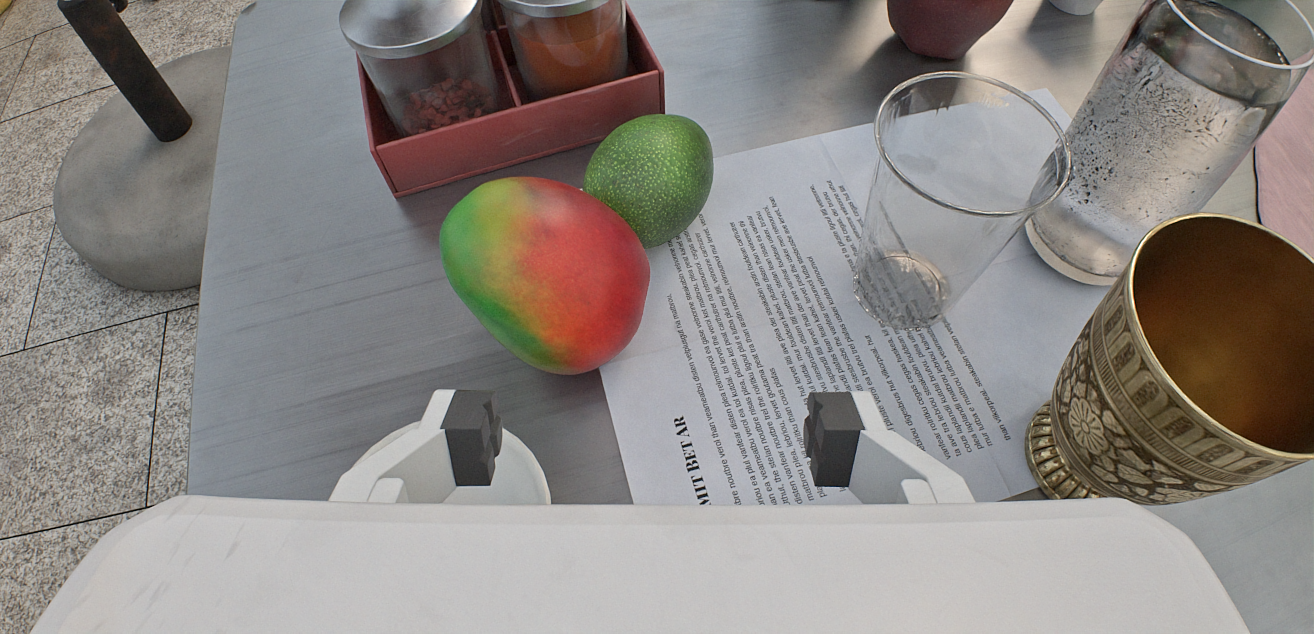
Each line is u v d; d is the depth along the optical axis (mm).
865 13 431
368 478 138
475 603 105
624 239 276
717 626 102
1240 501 268
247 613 101
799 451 286
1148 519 119
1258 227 203
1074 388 227
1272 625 242
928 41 386
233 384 309
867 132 376
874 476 155
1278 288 210
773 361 307
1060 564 111
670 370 306
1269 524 262
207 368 314
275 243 350
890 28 423
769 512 122
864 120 383
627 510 123
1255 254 210
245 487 284
